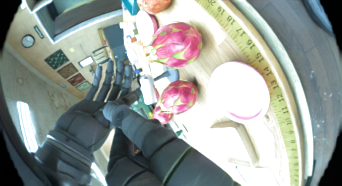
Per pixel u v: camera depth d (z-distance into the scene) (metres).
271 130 0.163
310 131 0.381
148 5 0.198
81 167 0.066
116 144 0.065
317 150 0.373
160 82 0.533
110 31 2.159
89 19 1.941
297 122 0.114
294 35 0.435
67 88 2.946
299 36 0.400
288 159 0.130
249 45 0.145
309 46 0.355
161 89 0.565
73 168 0.056
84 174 0.064
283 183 0.140
